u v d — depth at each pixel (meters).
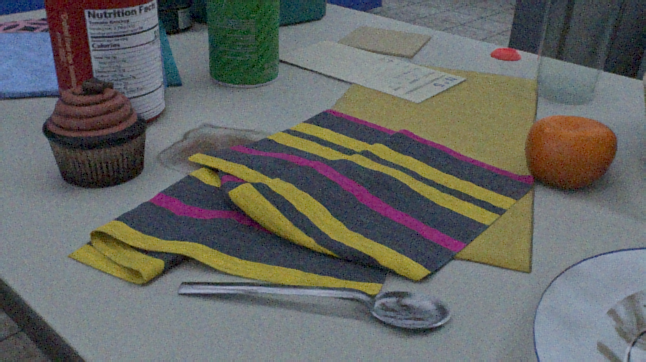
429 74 0.620
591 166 0.413
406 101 0.560
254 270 0.335
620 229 0.389
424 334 0.299
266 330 0.297
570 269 0.317
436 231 0.371
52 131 0.394
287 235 0.355
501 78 0.626
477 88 0.598
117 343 0.285
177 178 0.424
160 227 0.363
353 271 0.338
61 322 0.296
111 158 0.400
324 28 0.774
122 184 0.414
